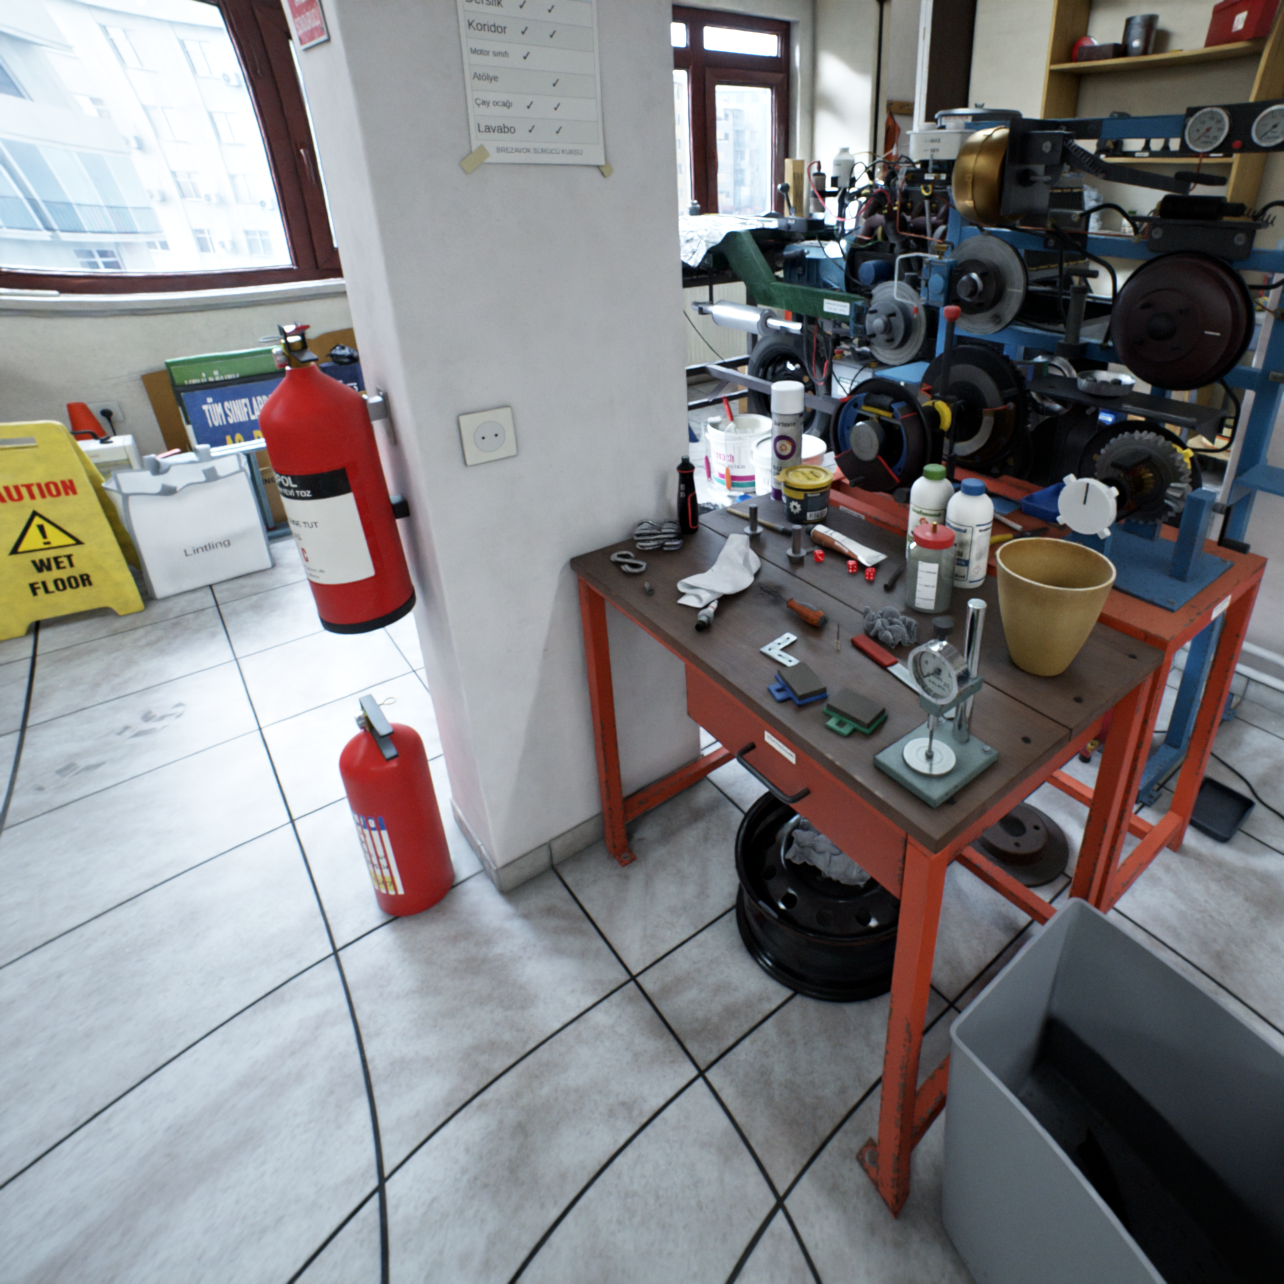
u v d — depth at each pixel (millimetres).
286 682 2165
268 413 1110
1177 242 1541
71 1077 1323
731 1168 1122
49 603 2417
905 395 1507
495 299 1169
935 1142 1151
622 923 1477
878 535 1454
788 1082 1216
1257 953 1427
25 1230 1205
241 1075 1270
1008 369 1586
